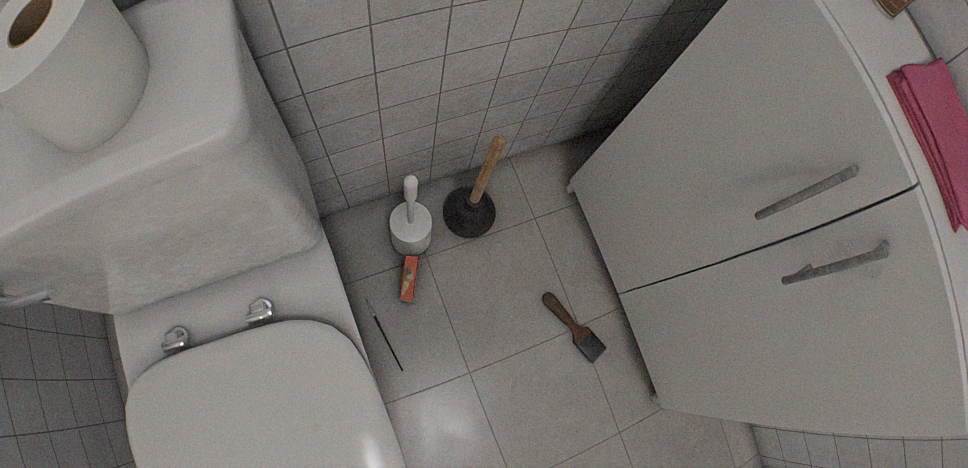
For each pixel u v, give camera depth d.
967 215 0.304
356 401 0.572
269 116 0.436
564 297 1.122
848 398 0.453
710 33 0.543
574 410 1.042
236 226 0.454
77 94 0.218
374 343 1.028
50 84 0.194
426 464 0.961
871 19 0.391
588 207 1.073
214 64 0.299
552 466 0.995
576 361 1.079
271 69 0.521
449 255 1.114
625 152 0.849
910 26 0.422
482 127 0.957
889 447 0.607
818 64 0.400
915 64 0.358
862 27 0.379
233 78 0.299
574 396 1.053
